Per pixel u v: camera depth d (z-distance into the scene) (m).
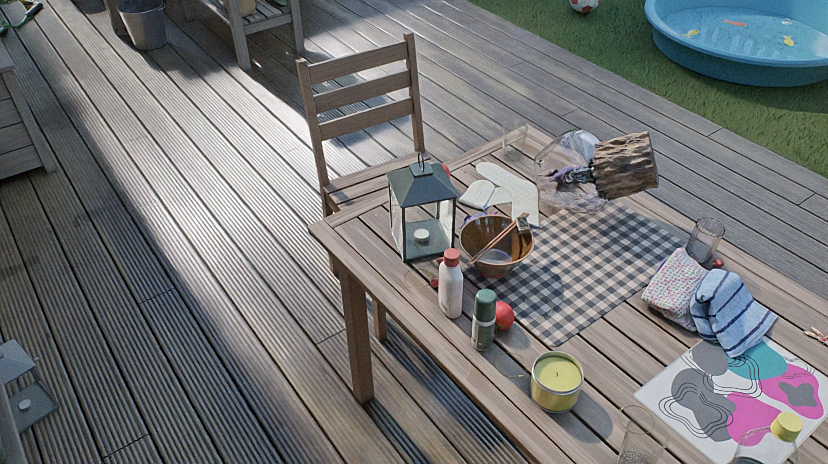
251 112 3.552
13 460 1.367
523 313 1.469
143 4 4.158
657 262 1.585
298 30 3.970
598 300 1.495
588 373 1.347
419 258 1.605
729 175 3.066
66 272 2.646
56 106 3.633
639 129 3.372
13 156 3.019
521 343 1.408
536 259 1.599
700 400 1.294
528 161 1.910
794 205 2.895
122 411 2.151
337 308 2.478
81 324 2.435
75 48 4.169
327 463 2.001
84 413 2.219
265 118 3.507
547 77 3.797
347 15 4.491
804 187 2.989
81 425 2.114
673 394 1.305
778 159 3.156
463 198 1.762
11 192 3.048
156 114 3.550
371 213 1.743
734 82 3.711
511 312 1.407
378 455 2.021
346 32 4.292
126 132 3.420
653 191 2.984
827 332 1.418
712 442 1.225
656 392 1.309
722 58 3.645
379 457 2.015
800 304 1.480
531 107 3.552
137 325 2.428
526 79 3.782
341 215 1.738
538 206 1.755
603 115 3.478
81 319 2.454
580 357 1.378
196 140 3.356
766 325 1.421
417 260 1.605
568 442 1.230
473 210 1.746
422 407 2.147
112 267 2.662
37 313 2.479
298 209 2.926
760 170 3.091
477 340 1.373
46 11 4.618
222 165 3.188
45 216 2.912
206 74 3.886
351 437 2.067
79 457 2.031
